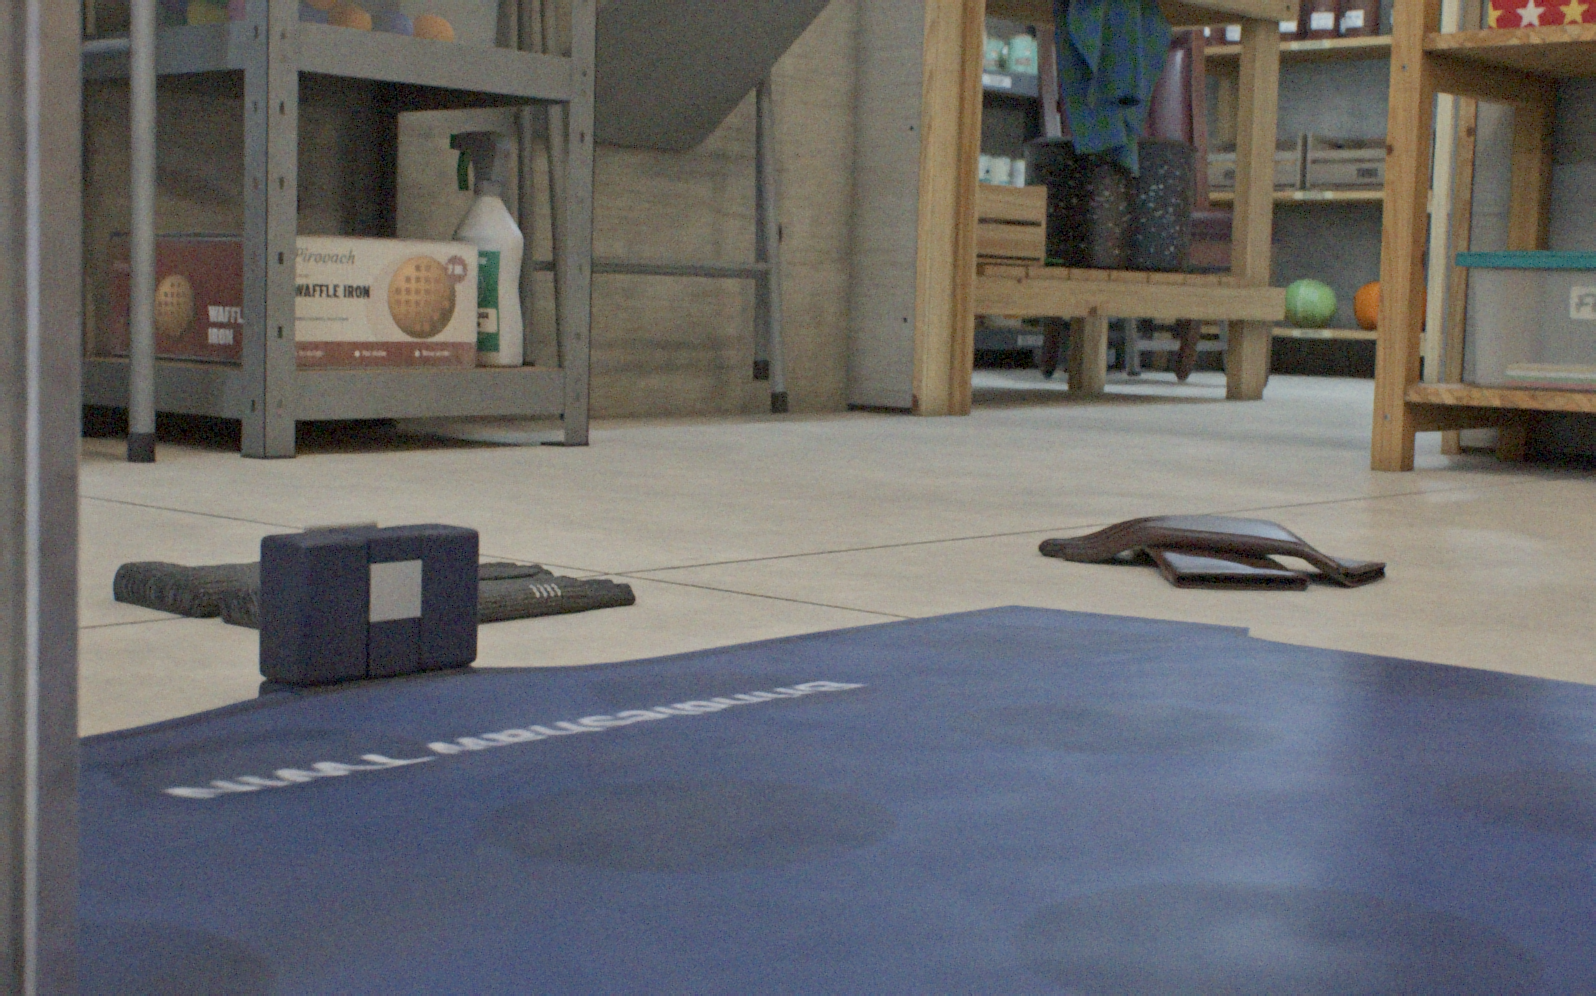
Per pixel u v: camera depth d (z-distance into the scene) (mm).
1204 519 1614
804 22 3210
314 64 2371
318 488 2051
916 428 3264
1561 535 1941
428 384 2515
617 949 582
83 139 2620
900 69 3601
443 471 2276
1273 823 724
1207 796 765
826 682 1085
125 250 2601
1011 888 640
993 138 6536
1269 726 911
